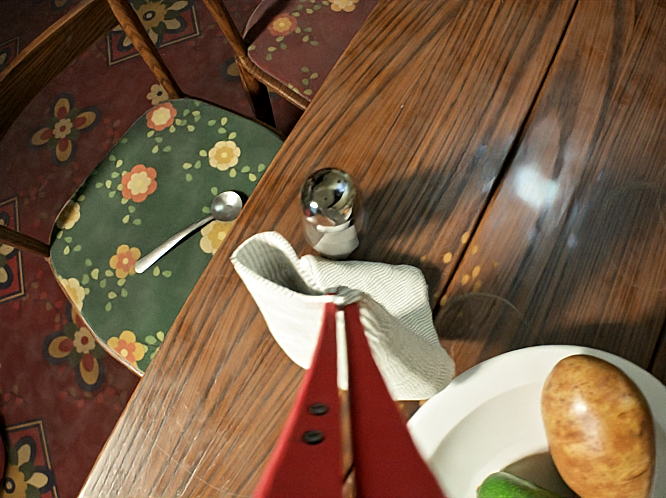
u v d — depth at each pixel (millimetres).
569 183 294
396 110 313
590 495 198
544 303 276
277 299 152
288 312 157
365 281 265
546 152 301
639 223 285
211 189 614
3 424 987
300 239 294
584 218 288
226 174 618
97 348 1024
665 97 308
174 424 269
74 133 1172
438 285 282
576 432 198
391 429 73
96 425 980
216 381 274
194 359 278
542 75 316
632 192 291
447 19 331
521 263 283
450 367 232
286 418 267
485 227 290
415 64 322
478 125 308
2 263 1090
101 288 588
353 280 264
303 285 178
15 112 469
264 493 58
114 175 628
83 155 1153
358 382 88
